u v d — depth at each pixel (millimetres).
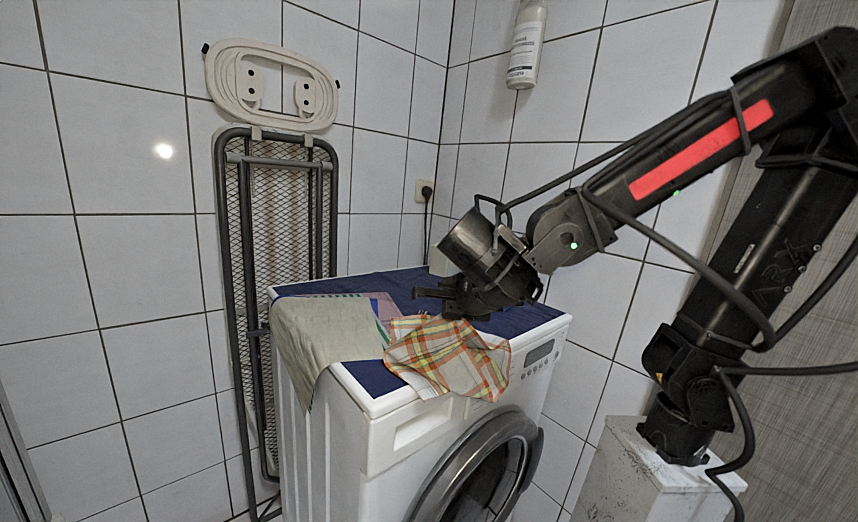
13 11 458
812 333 456
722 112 246
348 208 945
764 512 512
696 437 317
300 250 865
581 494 436
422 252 1194
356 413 433
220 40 623
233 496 955
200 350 781
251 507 919
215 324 788
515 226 899
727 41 517
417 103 995
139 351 695
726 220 528
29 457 612
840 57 209
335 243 884
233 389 864
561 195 331
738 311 281
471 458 559
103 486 716
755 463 518
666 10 577
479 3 903
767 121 240
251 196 750
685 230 596
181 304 726
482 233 316
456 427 569
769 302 273
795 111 235
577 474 822
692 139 255
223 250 705
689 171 262
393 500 504
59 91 513
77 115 535
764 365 502
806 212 250
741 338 286
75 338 615
